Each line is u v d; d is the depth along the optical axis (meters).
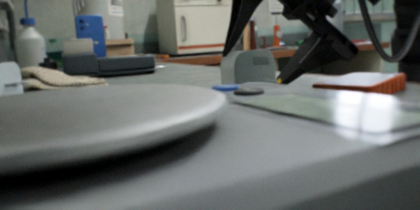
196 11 2.034
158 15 2.259
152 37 2.388
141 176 0.092
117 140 0.088
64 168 0.102
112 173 0.096
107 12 1.558
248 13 0.362
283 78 0.394
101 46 1.049
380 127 0.122
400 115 0.137
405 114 0.138
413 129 0.118
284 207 0.085
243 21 0.364
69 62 0.881
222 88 0.236
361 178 0.096
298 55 0.409
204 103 0.121
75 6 1.410
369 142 0.109
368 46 2.323
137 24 2.340
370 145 0.106
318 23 0.389
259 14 2.684
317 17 0.375
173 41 2.063
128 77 0.886
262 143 0.114
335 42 0.370
